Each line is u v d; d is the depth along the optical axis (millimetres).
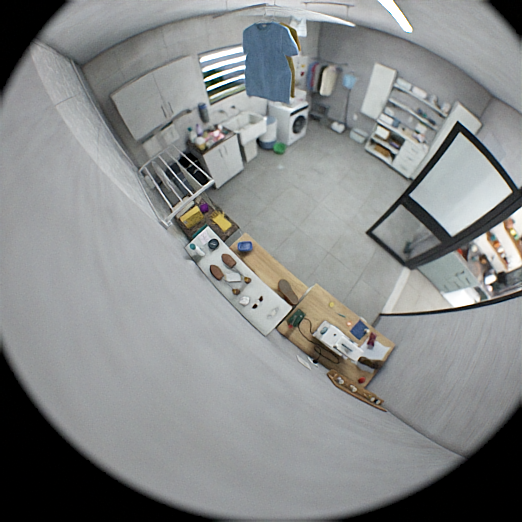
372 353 1135
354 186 2974
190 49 1258
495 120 758
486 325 375
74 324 65
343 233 2534
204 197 1241
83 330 72
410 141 2441
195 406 112
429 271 1924
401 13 357
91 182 280
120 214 385
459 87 1207
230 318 617
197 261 974
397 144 2895
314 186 2958
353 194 2886
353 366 1094
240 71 6587
